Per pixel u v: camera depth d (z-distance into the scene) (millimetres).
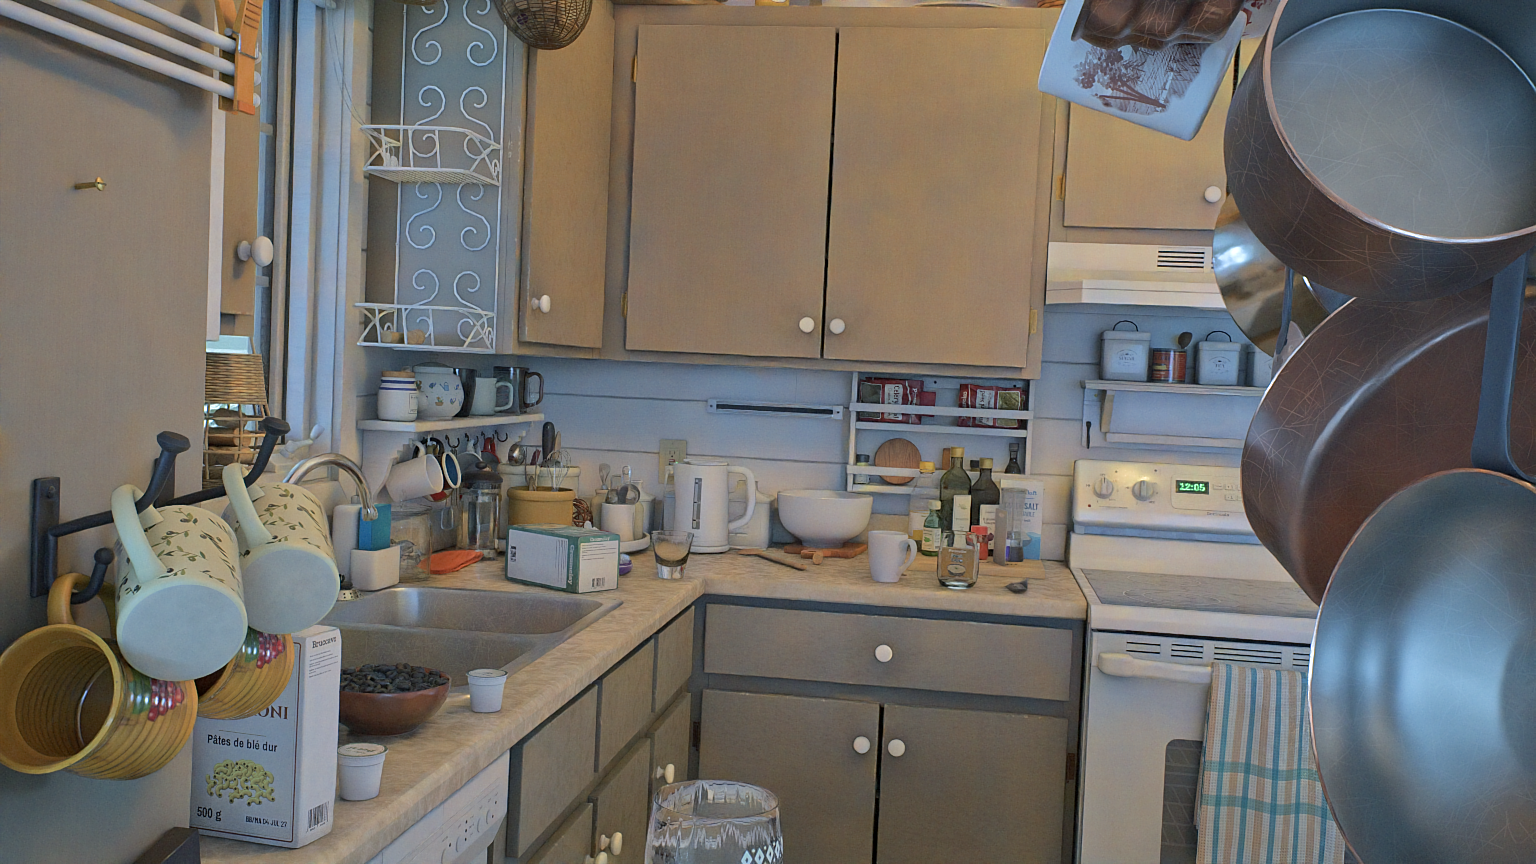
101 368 950
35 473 890
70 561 929
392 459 2753
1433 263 475
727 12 3250
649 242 3274
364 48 2631
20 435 874
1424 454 705
